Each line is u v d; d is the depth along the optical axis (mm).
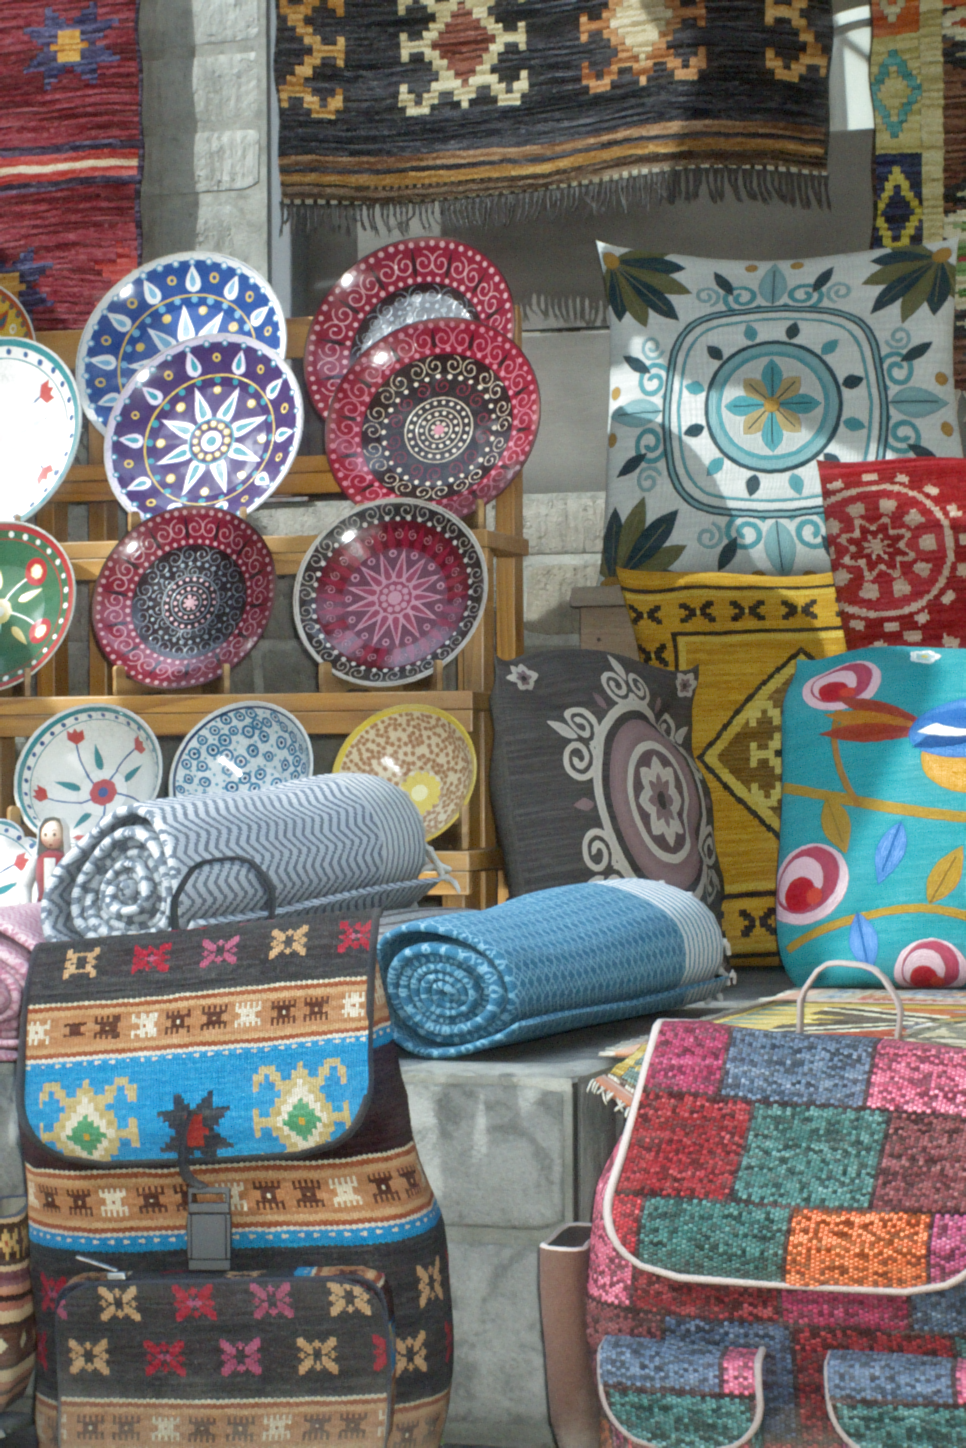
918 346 3310
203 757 2938
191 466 3225
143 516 3200
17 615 3150
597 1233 1937
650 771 2917
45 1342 1970
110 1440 1897
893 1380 1826
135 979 1979
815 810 2923
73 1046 1958
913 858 2870
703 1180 1889
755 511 3324
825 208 3560
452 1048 2254
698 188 3438
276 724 2920
